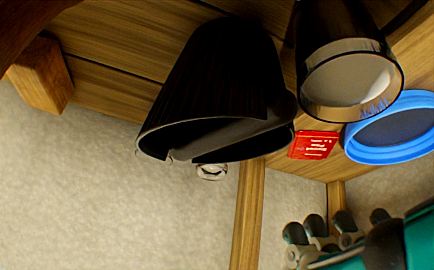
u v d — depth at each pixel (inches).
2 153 12.58
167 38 9.92
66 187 13.85
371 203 18.30
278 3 7.73
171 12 8.68
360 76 6.03
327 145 15.20
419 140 12.49
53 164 14.03
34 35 3.50
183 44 10.15
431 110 10.18
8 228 11.00
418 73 8.49
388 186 17.16
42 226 12.14
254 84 6.44
